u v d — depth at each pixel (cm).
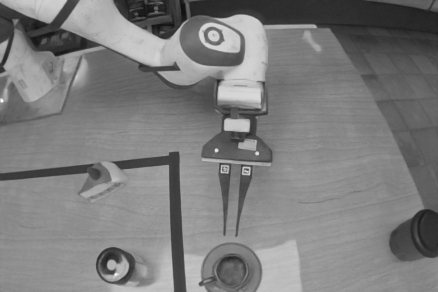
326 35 84.6
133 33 41.2
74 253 47.2
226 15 218.9
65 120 66.6
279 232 49.5
